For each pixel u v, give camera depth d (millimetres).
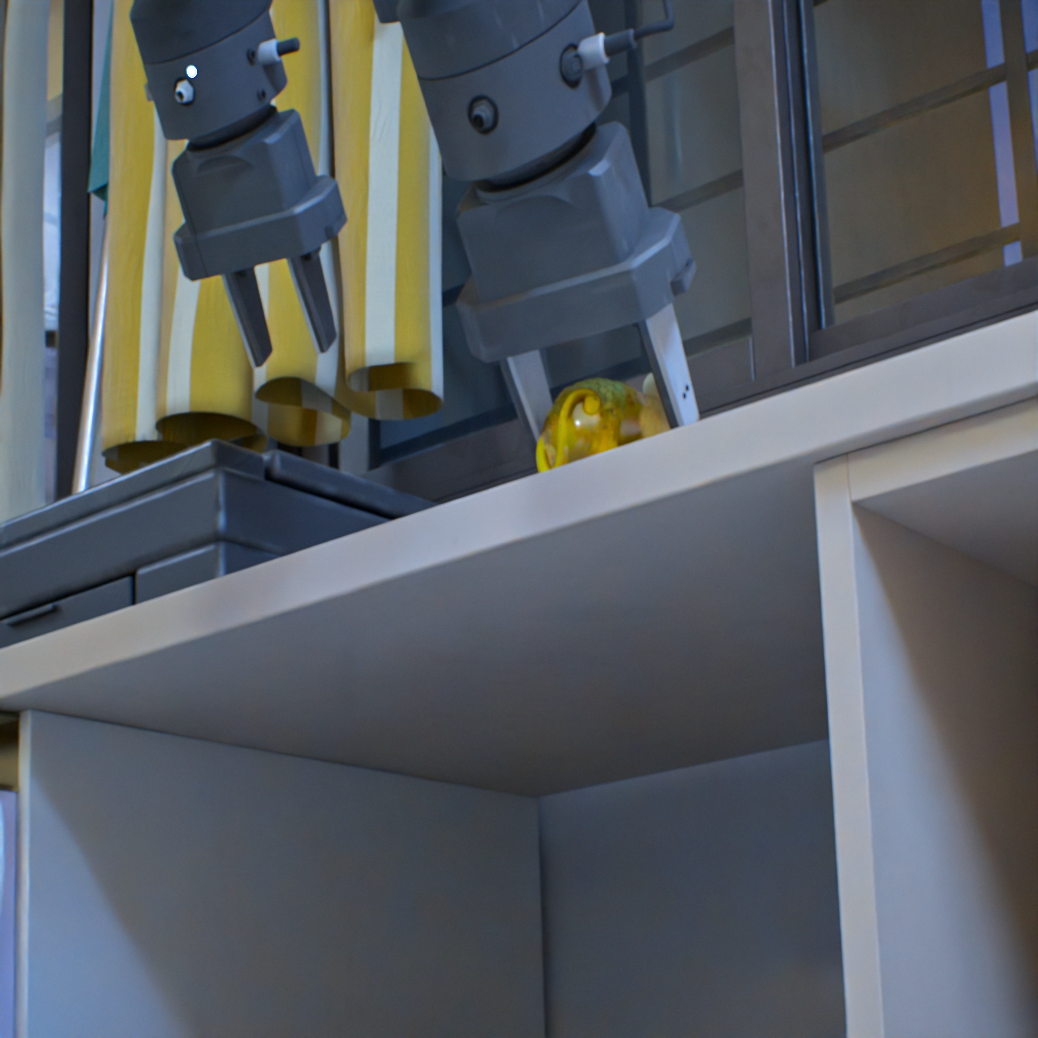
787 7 1737
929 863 888
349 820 1490
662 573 1048
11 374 2007
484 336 982
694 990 1570
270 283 1716
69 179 2305
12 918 1244
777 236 1673
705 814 1584
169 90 1249
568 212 942
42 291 2065
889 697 880
